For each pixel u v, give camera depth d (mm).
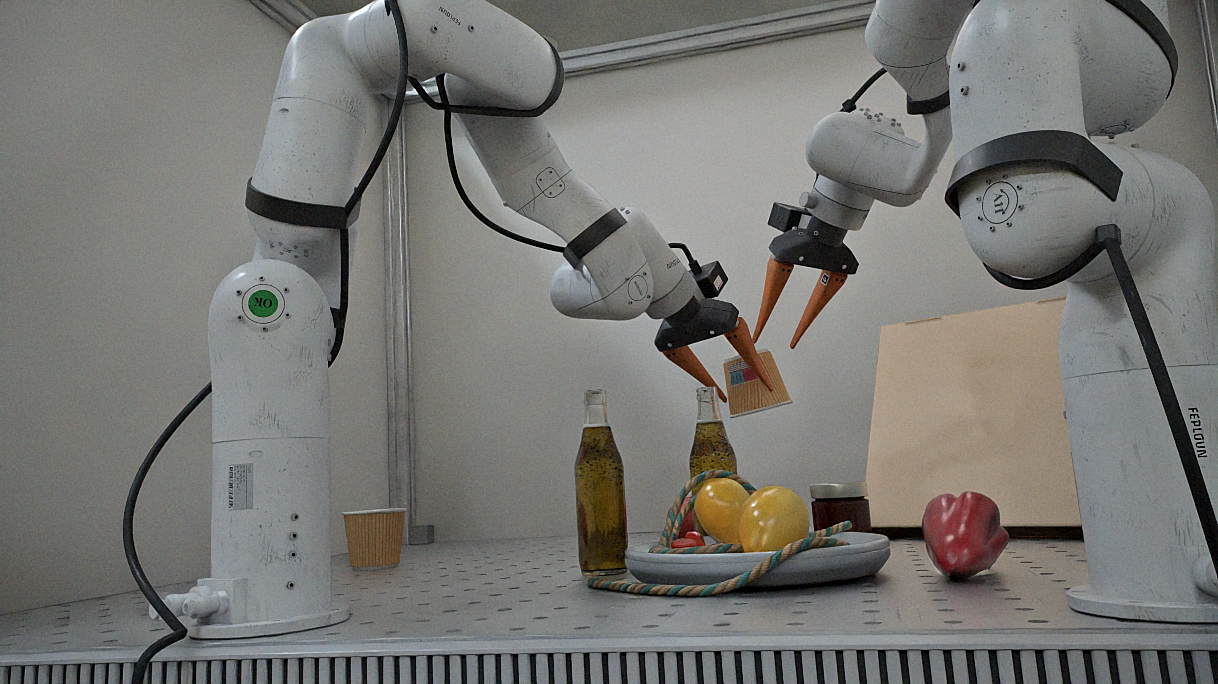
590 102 1914
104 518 1173
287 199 794
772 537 806
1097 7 592
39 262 1117
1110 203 574
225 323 764
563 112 1927
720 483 1008
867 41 927
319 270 900
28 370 1088
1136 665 523
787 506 820
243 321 763
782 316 1751
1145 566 582
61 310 1141
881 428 1352
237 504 748
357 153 851
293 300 775
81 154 1195
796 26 1780
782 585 792
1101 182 568
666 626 643
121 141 1263
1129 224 587
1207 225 616
